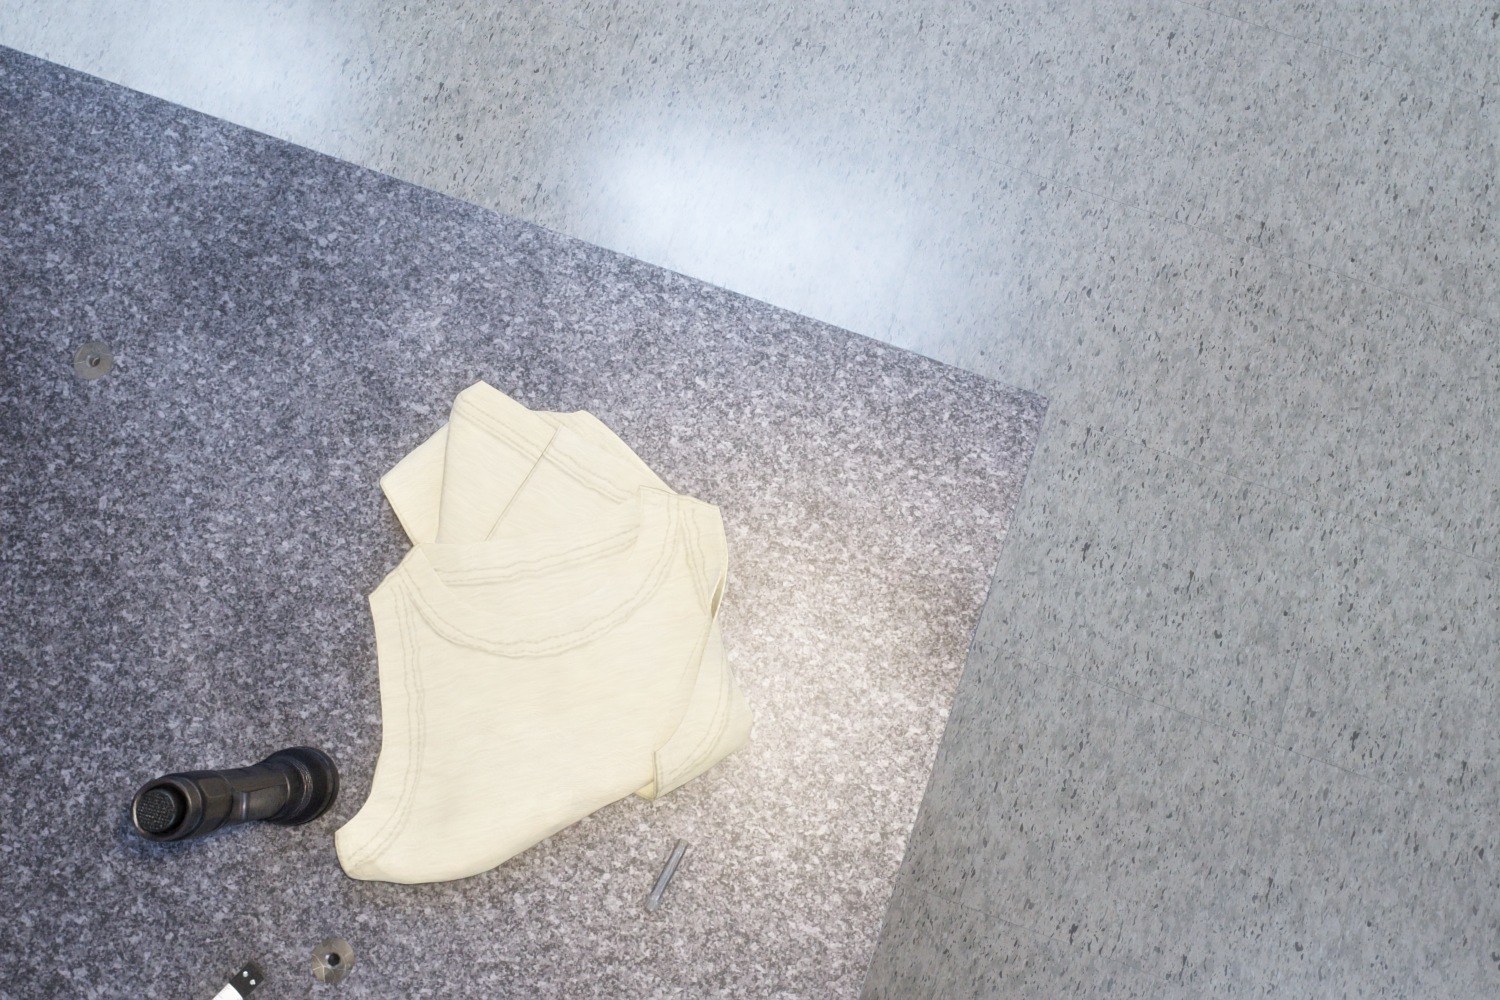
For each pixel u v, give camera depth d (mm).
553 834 563
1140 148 1556
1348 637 1449
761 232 1538
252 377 601
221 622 580
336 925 556
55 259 612
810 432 595
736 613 580
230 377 601
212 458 594
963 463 592
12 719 573
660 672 561
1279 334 1513
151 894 559
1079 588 1460
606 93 1571
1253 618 1453
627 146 1559
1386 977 1383
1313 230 1537
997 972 1385
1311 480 1482
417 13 1592
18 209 616
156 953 555
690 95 1571
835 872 560
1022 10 1590
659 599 573
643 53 1581
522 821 541
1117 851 1408
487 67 1578
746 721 556
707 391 599
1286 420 1495
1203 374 1505
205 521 589
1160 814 1415
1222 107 1565
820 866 560
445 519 573
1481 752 1426
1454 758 1425
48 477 593
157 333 605
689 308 606
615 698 558
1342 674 1442
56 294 609
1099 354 1510
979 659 1446
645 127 1563
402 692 565
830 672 575
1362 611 1454
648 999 551
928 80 1573
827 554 585
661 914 557
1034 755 1427
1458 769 1422
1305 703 1436
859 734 570
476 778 551
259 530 588
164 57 1582
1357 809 1415
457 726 560
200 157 621
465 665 561
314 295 608
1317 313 1518
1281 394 1500
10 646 579
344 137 1562
